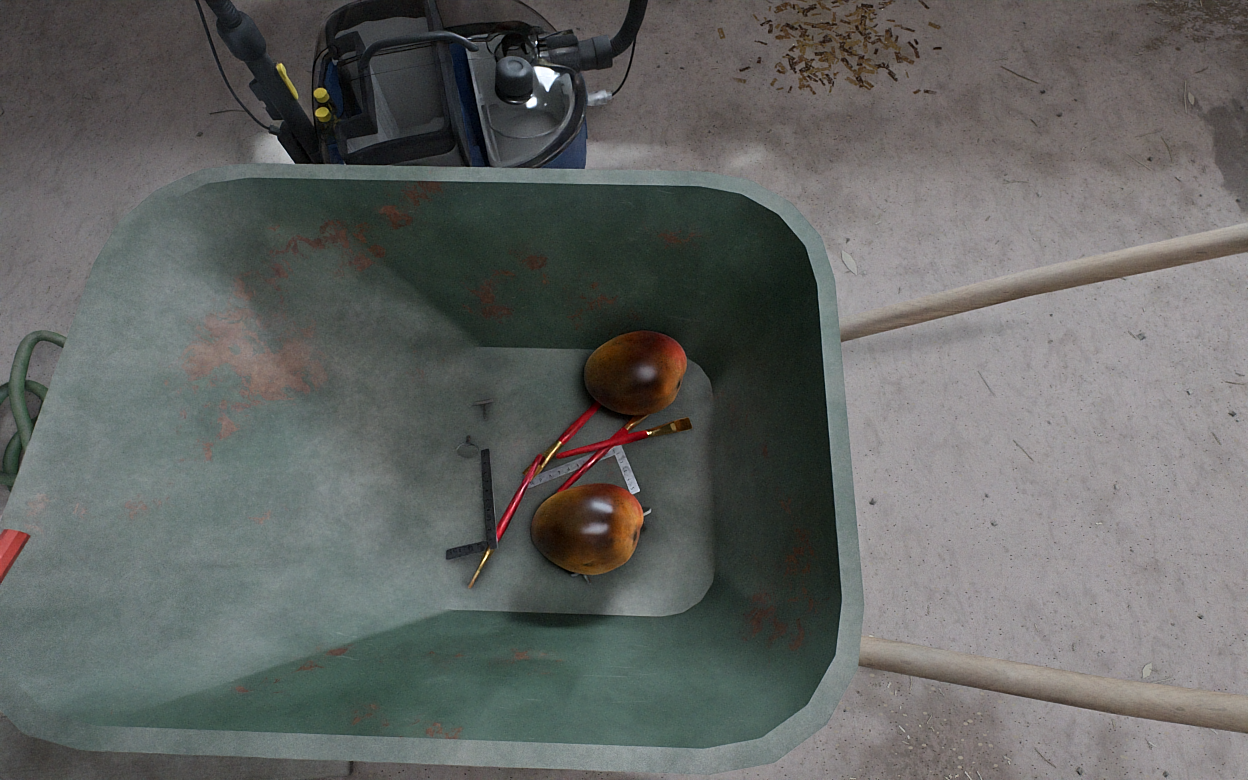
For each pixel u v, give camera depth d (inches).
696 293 35.23
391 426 36.44
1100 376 51.21
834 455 26.22
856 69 62.42
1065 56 62.67
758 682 25.52
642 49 63.63
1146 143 58.98
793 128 60.06
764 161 58.80
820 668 23.79
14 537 13.76
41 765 41.94
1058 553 46.55
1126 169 58.02
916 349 52.21
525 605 33.86
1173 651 44.21
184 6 66.37
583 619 32.88
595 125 60.45
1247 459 48.76
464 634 30.89
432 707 24.75
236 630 28.61
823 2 65.52
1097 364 51.57
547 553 31.79
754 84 61.93
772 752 22.51
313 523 32.57
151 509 28.43
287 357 33.71
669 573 34.81
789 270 30.80
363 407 35.67
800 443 28.44
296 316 34.35
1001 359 51.82
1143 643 44.41
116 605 26.72
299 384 33.77
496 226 32.83
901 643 31.59
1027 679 28.84
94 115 61.56
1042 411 50.27
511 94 43.02
